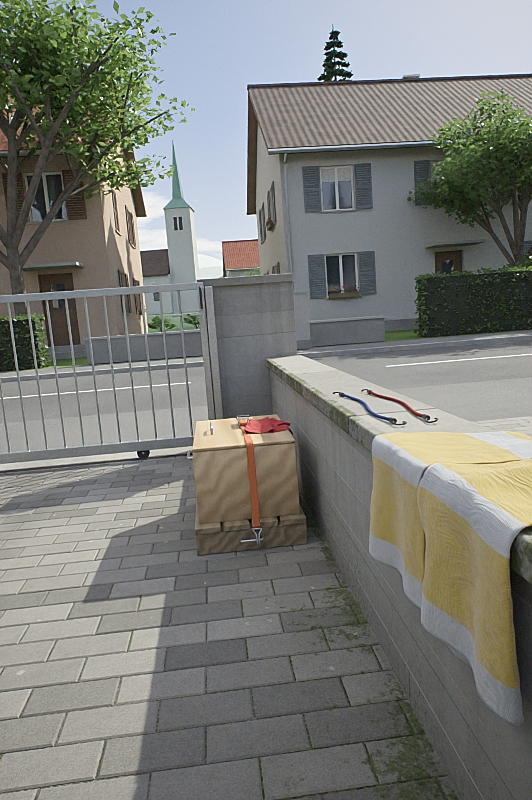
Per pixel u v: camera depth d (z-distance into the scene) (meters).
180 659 1.371
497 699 0.663
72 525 2.367
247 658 1.361
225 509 1.986
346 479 1.584
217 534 1.960
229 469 1.968
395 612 1.214
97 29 12.193
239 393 3.499
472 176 15.145
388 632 1.284
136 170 16.522
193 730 1.130
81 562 1.985
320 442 1.945
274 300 3.442
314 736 1.090
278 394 3.121
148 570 1.880
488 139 15.296
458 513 0.750
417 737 1.068
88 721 1.179
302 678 1.266
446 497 0.780
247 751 1.066
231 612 1.572
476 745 0.847
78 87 12.771
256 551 1.967
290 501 2.005
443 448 0.983
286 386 2.739
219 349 3.450
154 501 2.606
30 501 2.749
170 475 3.037
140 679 1.306
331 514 1.853
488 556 0.658
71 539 2.208
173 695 1.242
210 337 3.329
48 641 1.494
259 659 1.353
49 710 1.222
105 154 15.054
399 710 1.143
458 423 1.213
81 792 1.000
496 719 0.774
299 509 2.014
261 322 3.453
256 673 1.295
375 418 1.334
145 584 1.781
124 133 14.935
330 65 29.395
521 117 14.404
